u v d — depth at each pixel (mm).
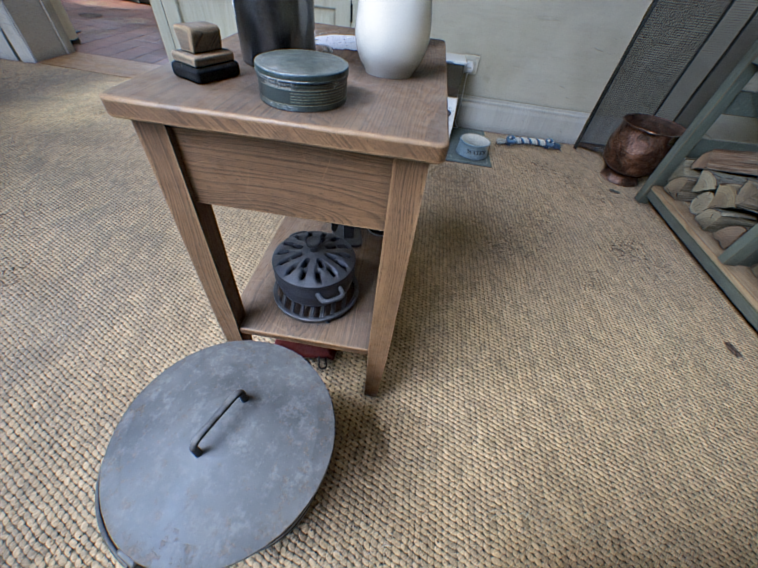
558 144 1845
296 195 412
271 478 401
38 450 645
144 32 2794
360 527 605
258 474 401
